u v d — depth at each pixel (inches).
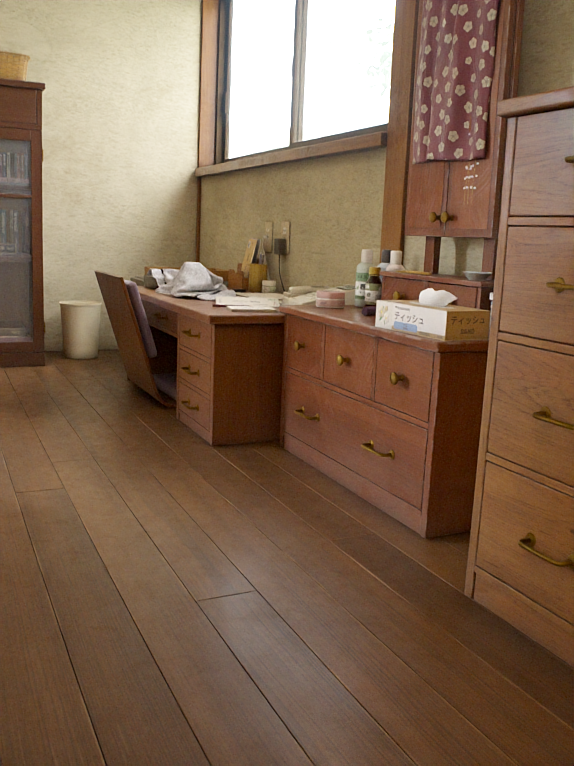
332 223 108.30
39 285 133.34
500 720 39.50
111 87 147.96
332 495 73.99
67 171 147.50
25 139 127.65
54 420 97.99
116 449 86.30
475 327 62.46
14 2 137.43
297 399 85.22
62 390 116.37
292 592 53.28
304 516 68.07
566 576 44.87
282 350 91.00
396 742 37.48
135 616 48.91
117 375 130.30
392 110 91.98
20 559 56.45
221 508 69.15
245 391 89.92
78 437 90.52
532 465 47.16
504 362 49.10
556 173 44.18
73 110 145.75
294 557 59.20
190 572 55.75
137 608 49.97
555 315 44.84
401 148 90.65
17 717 37.96
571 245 43.43
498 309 49.40
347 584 54.90
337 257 107.43
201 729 37.85
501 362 49.37
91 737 36.77
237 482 76.65
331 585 54.63
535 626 47.66
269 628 48.20
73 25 142.66
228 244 146.02
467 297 71.28
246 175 136.40
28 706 38.92
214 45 154.46
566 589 44.90
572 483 44.18
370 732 38.18
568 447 44.36
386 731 38.32
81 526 63.43
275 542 61.97
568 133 43.16
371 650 46.04
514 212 47.58
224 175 146.41
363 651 45.90
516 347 48.02
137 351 106.75
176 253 160.25
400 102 90.35
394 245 93.04
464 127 72.74
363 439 72.46
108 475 77.01
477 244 79.88
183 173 157.56
